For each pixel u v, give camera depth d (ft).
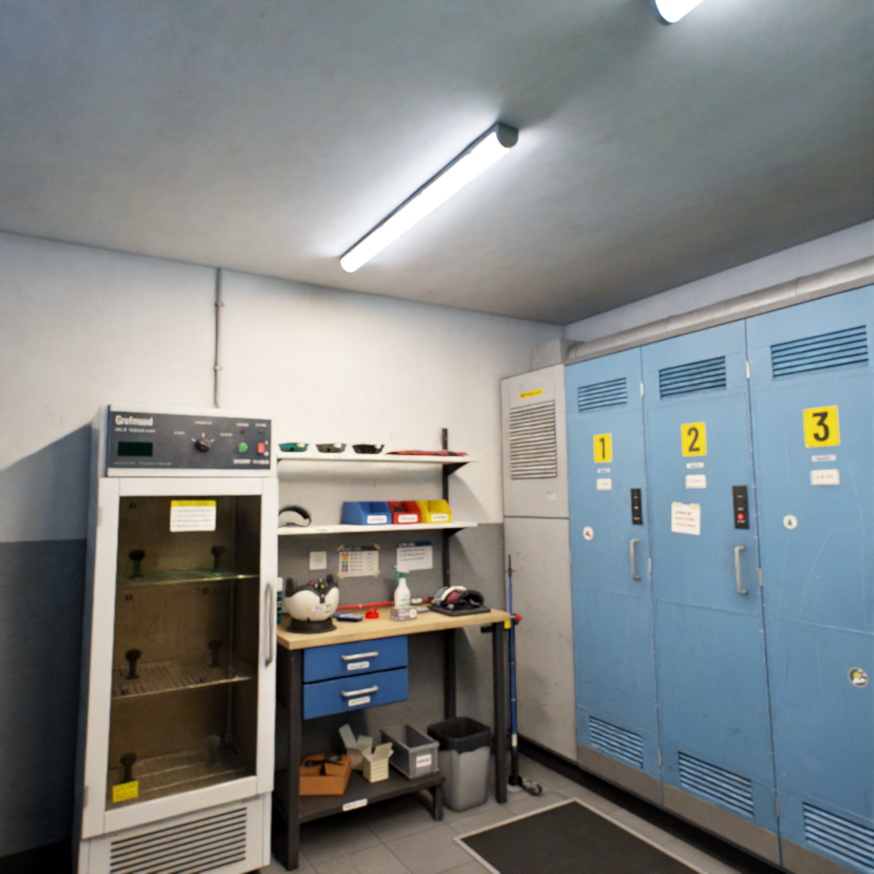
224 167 6.958
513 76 5.517
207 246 9.100
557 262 9.871
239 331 10.057
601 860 8.240
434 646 11.301
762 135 6.491
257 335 10.196
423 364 11.712
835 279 7.974
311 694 8.378
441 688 11.297
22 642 8.293
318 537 10.403
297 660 8.383
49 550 8.525
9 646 8.222
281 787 9.058
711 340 8.409
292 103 5.854
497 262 9.836
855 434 6.875
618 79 5.581
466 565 11.789
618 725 9.506
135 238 8.810
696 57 5.326
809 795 7.153
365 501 10.669
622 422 9.658
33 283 8.713
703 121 6.227
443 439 11.628
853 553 6.847
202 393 9.688
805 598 7.254
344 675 8.628
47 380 8.690
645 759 9.066
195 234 8.690
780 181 7.446
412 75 5.487
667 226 8.619
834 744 6.948
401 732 10.208
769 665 7.581
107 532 7.242
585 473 10.283
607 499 9.856
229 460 7.988
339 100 5.816
